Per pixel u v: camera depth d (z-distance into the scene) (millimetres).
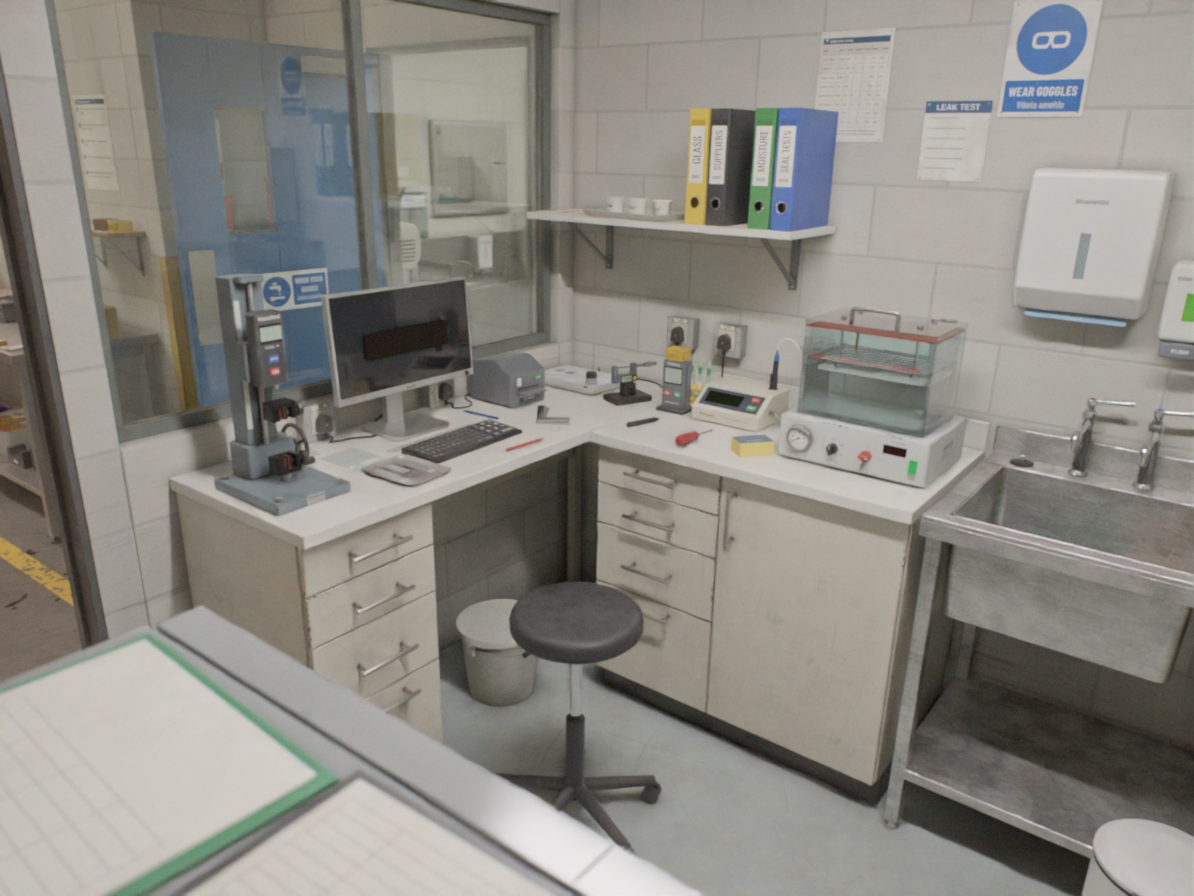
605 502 2696
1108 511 2266
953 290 2476
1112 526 2268
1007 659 2645
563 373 3185
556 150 3086
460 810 479
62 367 1957
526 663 2821
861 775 2381
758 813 2410
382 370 2467
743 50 2671
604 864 445
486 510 3178
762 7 2603
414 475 2245
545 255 3196
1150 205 2039
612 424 2691
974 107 2326
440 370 2636
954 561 2098
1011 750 2367
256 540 2037
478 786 498
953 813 2424
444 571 3072
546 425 2669
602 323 3254
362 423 2651
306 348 3700
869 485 2242
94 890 414
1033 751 2364
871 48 2445
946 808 2441
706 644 2594
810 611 2351
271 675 597
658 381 3166
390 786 492
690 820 2380
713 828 2354
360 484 2185
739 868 2225
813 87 2571
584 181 3144
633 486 2612
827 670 2364
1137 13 2071
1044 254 2196
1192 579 1777
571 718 2277
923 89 2393
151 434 2190
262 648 628
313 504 2055
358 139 2480
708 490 2453
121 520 2135
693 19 2743
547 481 3423
